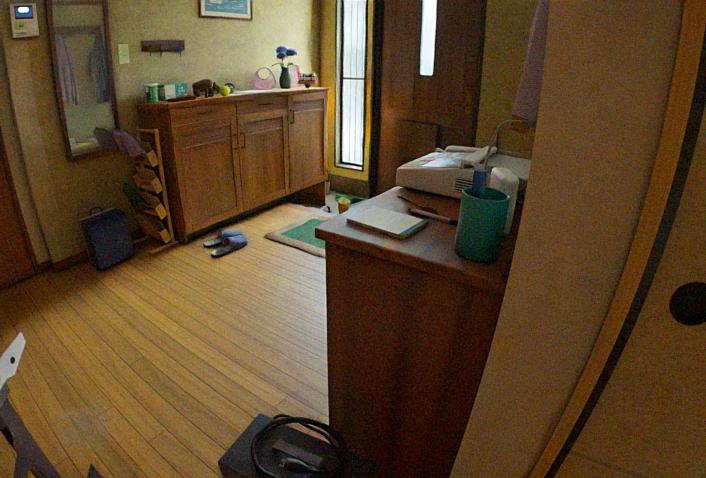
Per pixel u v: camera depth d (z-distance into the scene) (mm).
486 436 561
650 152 316
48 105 1687
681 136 288
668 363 381
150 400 1199
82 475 895
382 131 3477
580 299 409
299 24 3105
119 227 2027
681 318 360
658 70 285
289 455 742
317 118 3095
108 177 2116
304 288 1913
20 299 1681
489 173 781
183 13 2193
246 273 2033
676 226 336
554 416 479
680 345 367
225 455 729
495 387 520
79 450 970
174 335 1533
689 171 312
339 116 3646
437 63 2954
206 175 2326
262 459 728
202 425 1127
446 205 819
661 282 362
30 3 1413
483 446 572
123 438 1040
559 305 427
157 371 1331
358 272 691
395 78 3204
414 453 789
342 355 799
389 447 830
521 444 527
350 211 772
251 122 2519
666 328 372
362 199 3700
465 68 2843
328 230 684
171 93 2234
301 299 1823
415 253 608
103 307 1680
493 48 2599
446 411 691
